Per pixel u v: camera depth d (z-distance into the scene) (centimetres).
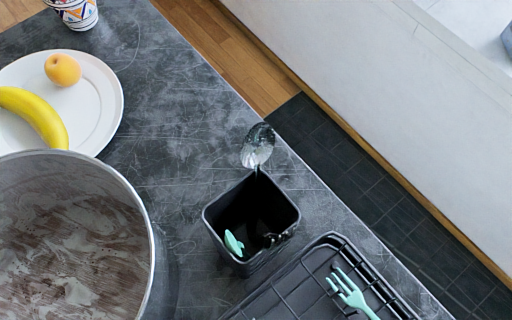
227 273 52.7
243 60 175.9
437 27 97.1
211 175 58.1
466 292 138.1
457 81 104.8
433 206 145.9
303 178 57.8
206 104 62.7
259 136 42.3
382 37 116.6
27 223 53.9
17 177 45.5
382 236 145.7
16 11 186.8
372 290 50.2
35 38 67.7
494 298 137.4
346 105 152.7
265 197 49.5
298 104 167.2
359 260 53.3
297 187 57.3
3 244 52.3
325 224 55.2
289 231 42.7
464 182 126.0
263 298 51.2
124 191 47.0
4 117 60.8
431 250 143.7
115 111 60.3
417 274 140.5
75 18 64.7
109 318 50.1
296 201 56.5
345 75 141.8
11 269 52.5
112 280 51.9
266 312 49.3
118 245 53.6
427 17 97.7
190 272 52.8
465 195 129.3
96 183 49.4
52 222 54.9
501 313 135.5
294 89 170.1
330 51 140.3
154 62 65.7
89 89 62.7
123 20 69.2
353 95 145.2
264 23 164.3
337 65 142.0
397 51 115.2
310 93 166.1
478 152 113.8
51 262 52.8
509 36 90.6
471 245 140.7
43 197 51.5
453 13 96.8
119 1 70.8
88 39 67.6
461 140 116.2
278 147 59.8
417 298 51.5
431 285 139.0
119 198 53.3
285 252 53.8
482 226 131.8
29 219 53.6
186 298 51.5
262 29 168.5
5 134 59.7
